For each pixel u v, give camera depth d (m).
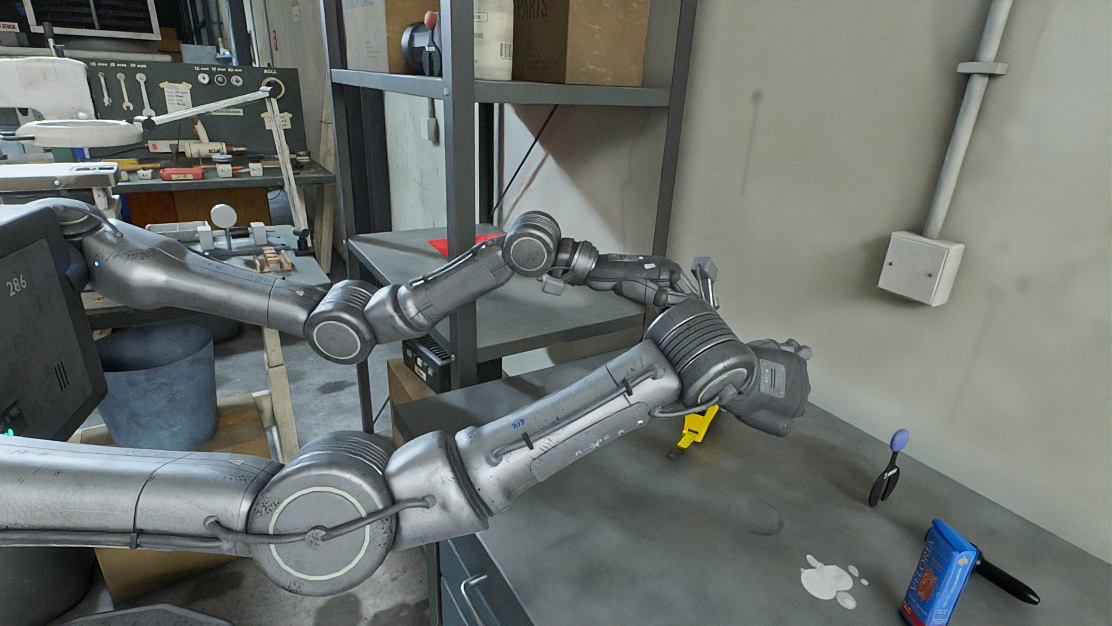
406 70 1.227
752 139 0.978
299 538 0.406
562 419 0.454
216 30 8.956
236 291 0.846
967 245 0.729
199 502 0.411
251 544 0.410
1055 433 0.684
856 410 0.898
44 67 1.235
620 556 0.618
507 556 0.610
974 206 0.716
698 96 1.063
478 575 0.732
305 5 3.751
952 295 0.754
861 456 0.809
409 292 0.834
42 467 0.404
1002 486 0.741
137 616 1.123
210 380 1.447
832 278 0.895
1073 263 0.643
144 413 1.332
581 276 0.776
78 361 0.787
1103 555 0.664
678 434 0.837
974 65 0.671
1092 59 0.602
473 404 0.885
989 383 0.734
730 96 1.002
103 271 0.814
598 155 1.351
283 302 0.850
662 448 0.803
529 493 0.704
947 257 0.719
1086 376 0.650
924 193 0.762
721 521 0.675
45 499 0.395
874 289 0.841
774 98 0.929
